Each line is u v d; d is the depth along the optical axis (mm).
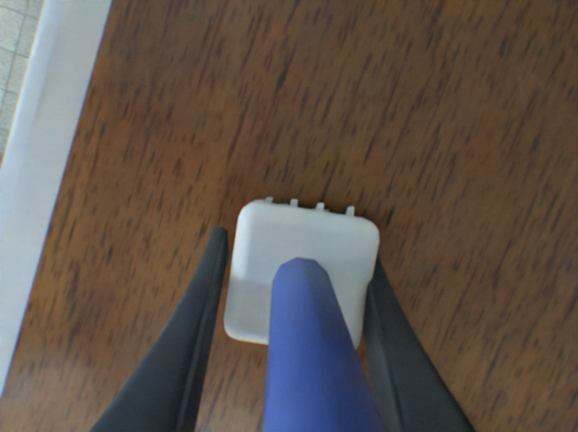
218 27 122
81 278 132
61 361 136
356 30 122
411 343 85
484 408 137
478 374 136
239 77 124
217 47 123
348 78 124
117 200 129
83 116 126
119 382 137
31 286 133
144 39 123
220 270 104
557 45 122
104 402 138
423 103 125
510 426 138
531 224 129
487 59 123
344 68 124
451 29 122
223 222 130
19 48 989
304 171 128
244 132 126
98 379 137
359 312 101
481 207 129
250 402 138
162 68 124
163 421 68
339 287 99
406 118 125
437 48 123
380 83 124
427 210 129
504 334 134
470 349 135
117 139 127
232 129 126
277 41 123
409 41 122
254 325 101
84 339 135
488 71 123
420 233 130
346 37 122
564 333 134
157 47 123
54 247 131
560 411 137
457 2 121
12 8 978
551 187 128
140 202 129
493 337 134
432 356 135
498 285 132
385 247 131
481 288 132
